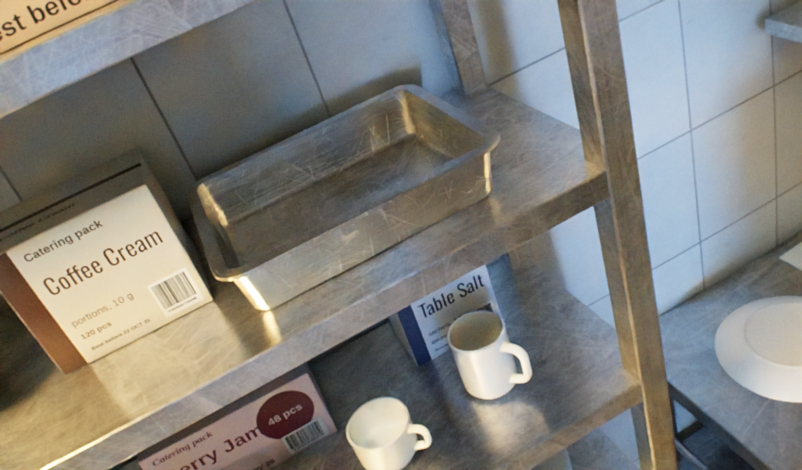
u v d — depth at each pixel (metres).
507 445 0.870
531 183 0.738
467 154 0.696
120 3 0.492
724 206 1.345
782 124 1.315
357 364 1.079
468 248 0.688
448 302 1.000
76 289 0.684
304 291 0.702
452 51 0.944
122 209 0.669
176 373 0.662
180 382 0.649
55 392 0.700
